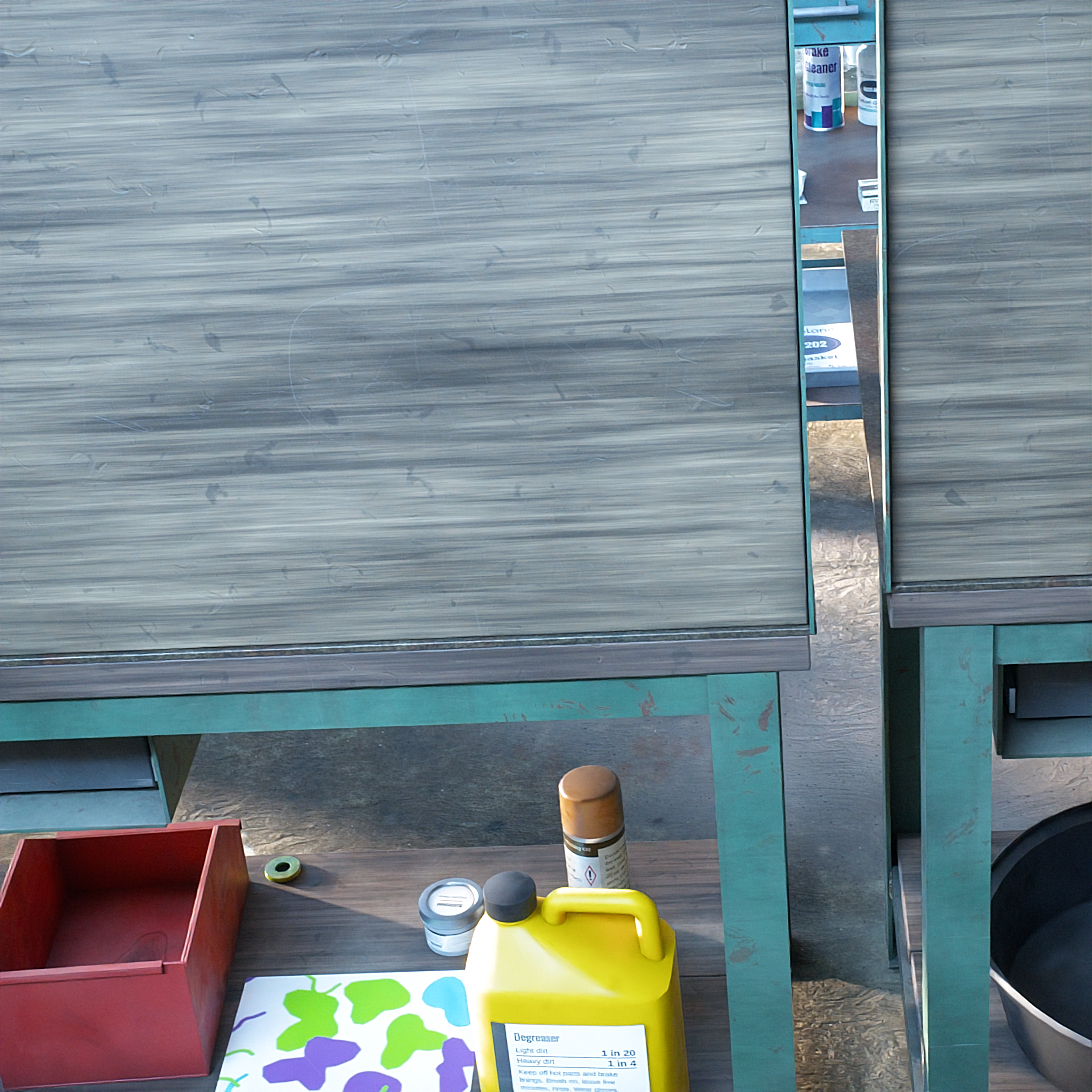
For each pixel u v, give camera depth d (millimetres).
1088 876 2327
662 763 2867
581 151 1380
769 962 1706
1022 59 1394
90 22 1348
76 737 1624
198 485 1508
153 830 2432
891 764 2429
